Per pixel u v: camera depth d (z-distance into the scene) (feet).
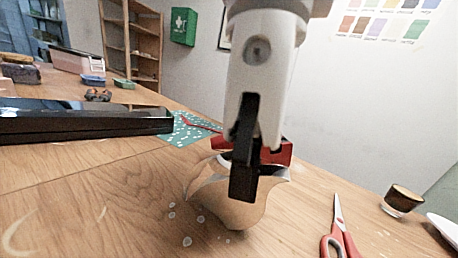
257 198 0.522
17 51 12.695
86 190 0.618
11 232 0.439
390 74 2.943
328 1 0.355
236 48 0.318
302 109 3.943
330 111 3.617
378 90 3.085
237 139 0.322
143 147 1.000
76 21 5.337
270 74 0.302
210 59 5.158
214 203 0.594
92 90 1.621
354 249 0.648
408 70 2.806
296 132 4.158
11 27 12.045
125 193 0.651
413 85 2.814
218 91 5.281
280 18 0.288
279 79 0.303
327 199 0.991
